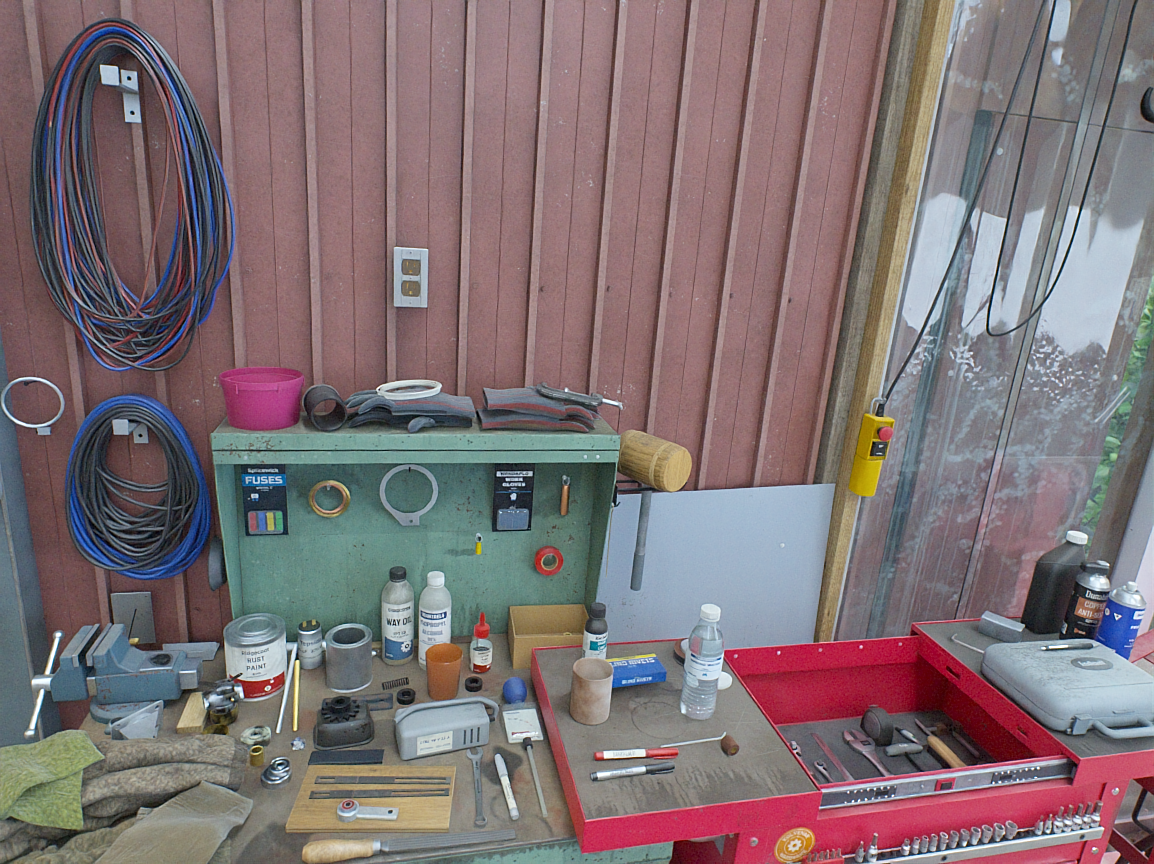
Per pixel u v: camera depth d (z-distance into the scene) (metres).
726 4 1.420
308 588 1.523
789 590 1.802
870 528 1.872
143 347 1.302
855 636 1.967
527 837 1.118
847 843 1.202
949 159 1.622
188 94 1.208
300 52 1.285
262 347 1.413
